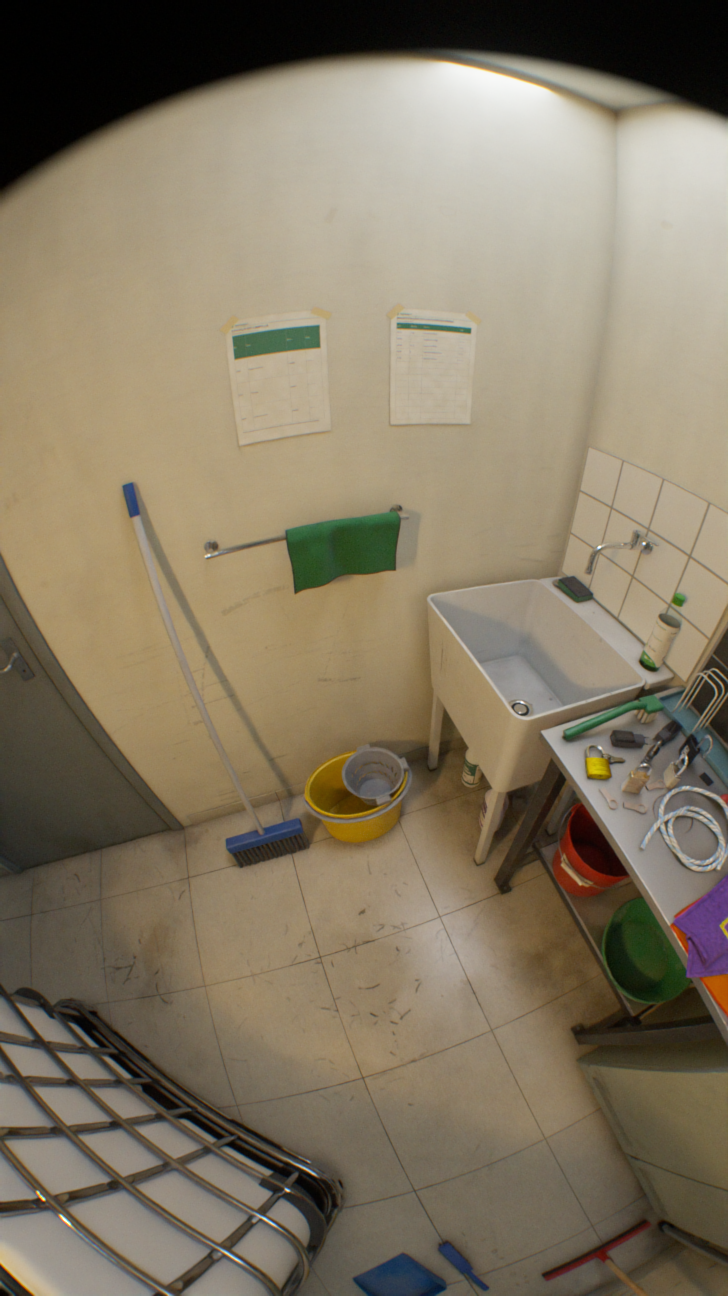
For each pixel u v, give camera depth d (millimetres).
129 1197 279
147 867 1448
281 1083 990
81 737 1060
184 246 295
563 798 1442
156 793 1381
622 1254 496
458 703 1194
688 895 615
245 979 1213
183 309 416
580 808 1133
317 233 372
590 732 857
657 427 732
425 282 529
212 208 239
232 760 1423
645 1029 740
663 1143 583
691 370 558
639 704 836
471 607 1256
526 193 333
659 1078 607
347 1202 722
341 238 397
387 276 499
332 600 1114
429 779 1789
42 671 847
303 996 1196
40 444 472
